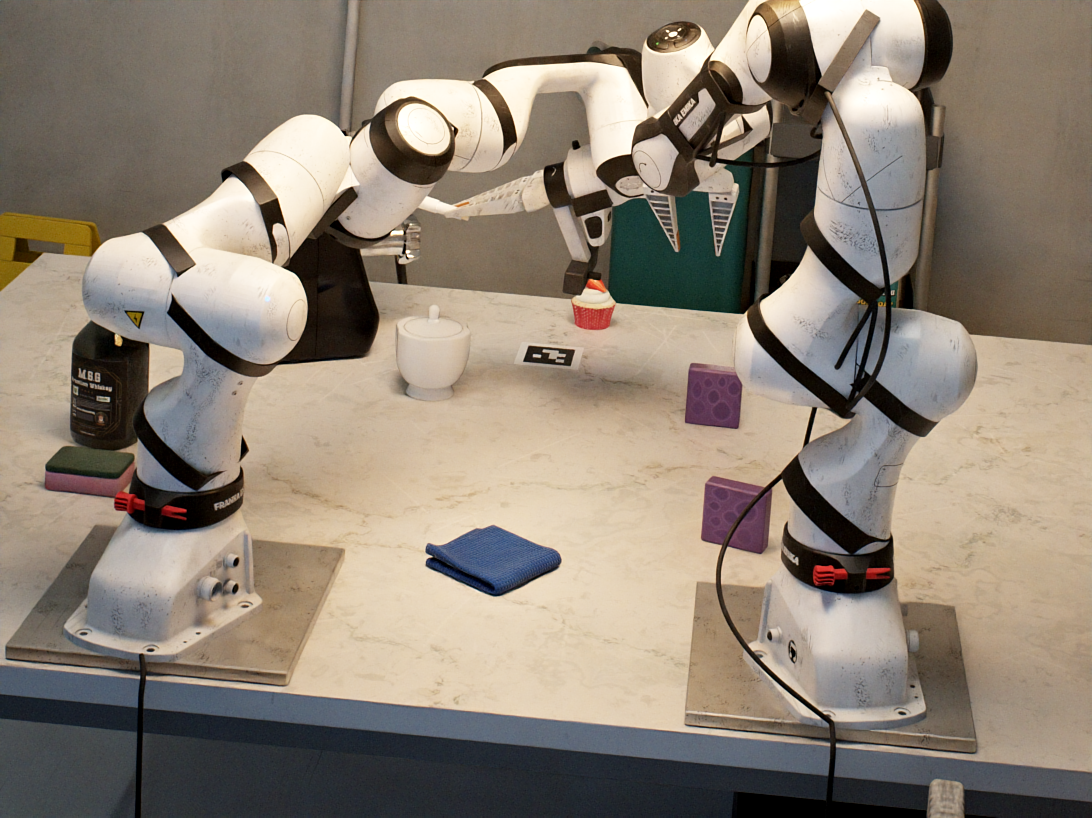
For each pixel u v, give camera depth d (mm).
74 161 4439
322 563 2478
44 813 2848
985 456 2967
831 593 2260
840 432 2307
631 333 3351
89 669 2240
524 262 4389
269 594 2396
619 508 2718
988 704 2299
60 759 2976
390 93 2630
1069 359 3374
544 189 2921
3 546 2499
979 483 2875
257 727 2242
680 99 2470
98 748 3010
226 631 2305
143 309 2281
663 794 2995
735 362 2275
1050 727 2261
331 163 2477
